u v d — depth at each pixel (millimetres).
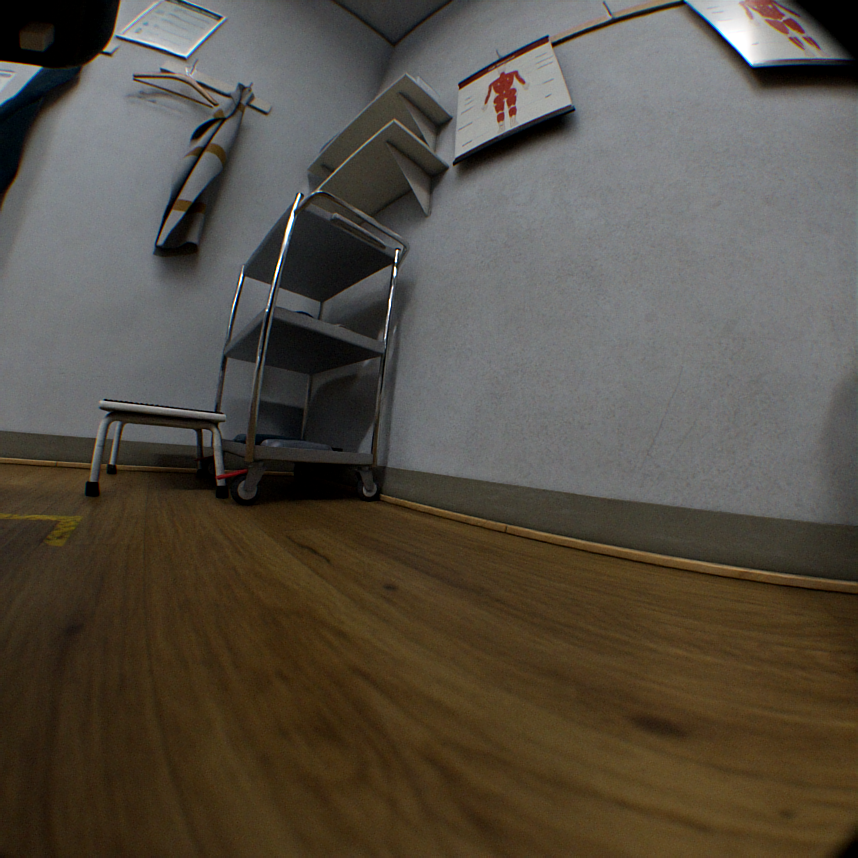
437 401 838
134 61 419
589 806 78
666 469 453
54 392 636
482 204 754
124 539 317
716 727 101
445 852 65
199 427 650
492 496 692
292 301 1258
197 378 1012
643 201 452
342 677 178
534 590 349
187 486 755
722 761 76
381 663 200
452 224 833
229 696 137
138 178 677
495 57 697
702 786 67
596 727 130
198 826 55
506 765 111
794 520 280
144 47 406
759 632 184
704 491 402
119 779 58
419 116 830
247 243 1065
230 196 963
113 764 63
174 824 51
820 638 134
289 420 1310
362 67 1237
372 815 81
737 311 355
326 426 1242
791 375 294
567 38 472
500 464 695
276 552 399
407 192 998
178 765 80
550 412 618
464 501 745
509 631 255
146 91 535
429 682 182
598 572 410
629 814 68
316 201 1049
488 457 718
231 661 169
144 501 519
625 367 510
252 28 686
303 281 1041
